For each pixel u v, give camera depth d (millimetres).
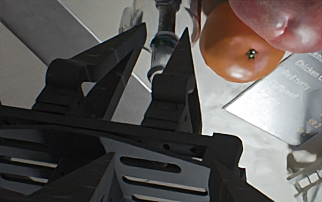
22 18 879
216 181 235
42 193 190
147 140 329
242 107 610
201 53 507
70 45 923
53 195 190
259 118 625
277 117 626
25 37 905
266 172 698
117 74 395
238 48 490
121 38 392
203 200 328
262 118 625
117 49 383
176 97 340
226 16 486
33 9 868
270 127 636
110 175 232
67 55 937
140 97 1018
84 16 514
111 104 389
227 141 323
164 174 320
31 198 186
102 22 520
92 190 199
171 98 341
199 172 313
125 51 393
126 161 323
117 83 392
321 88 599
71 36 910
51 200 187
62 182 201
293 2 418
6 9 865
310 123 637
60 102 345
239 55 493
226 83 586
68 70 351
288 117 627
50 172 341
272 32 438
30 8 867
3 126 326
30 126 320
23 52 1566
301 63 571
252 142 655
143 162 347
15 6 862
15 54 1569
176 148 328
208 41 494
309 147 669
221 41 488
